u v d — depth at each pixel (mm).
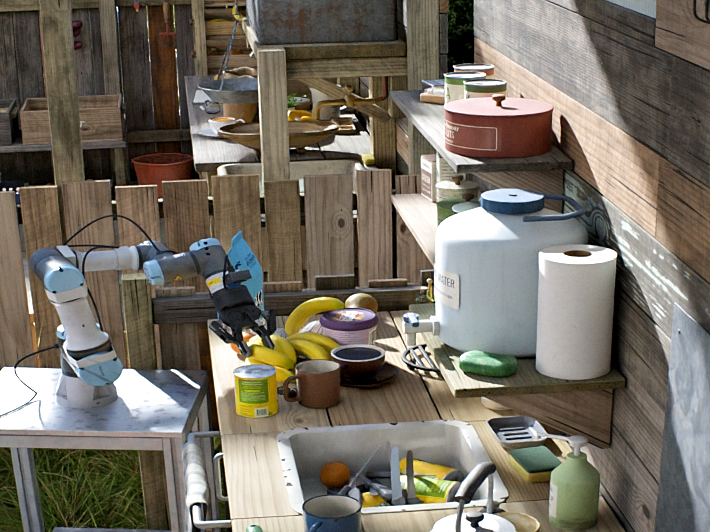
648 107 2092
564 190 2593
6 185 7566
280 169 4164
